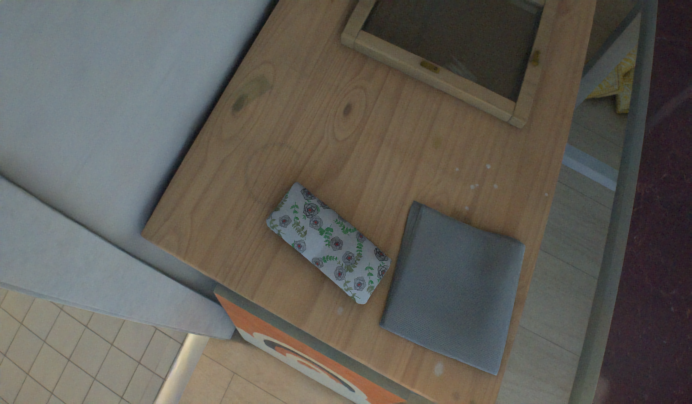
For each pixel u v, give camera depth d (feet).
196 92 1.739
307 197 1.650
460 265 1.635
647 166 1.795
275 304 1.583
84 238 1.322
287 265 1.631
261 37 1.955
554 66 1.974
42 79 0.981
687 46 2.036
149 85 1.420
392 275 1.634
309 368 3.300
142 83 1.379
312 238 1.585
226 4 1.683
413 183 1.757
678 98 1.923
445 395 1.505
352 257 1.571
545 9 2.009
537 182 1.780
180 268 2.297
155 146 1.605
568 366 3.991
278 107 1.843
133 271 1.718
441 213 1.695
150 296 1.963
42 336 3.882
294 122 1.824
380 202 1.725
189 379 3.838
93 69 1.139
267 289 1.599
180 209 1.684
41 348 3.846
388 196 1.734
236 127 1.806
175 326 2.434
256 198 1.710
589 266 4.314
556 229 4.428
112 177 1.420
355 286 1.539
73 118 1.138
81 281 1.389
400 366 1.532
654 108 1.895
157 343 3.924
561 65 1.978
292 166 1.760
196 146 1.771
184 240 1.645
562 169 4.651
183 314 2.487
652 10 2.159
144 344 3.916
